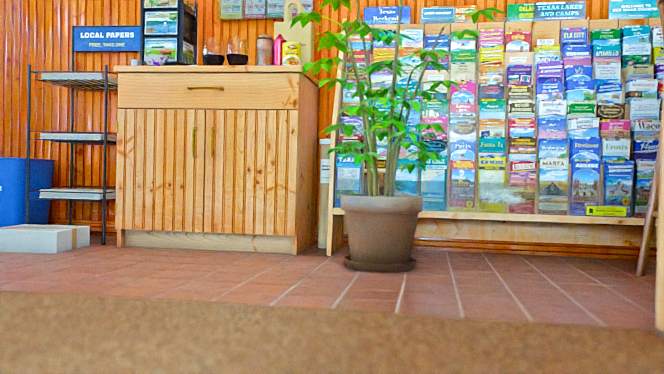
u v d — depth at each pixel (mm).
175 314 1355
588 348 1168
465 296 1694
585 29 2626
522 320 1420
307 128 2643
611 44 2550
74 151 3104
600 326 1386
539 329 1304
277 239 2546
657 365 1074
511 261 2473
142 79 2571
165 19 2686
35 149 3140
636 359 1105
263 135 2489
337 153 2594
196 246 2605
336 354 1078
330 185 2513
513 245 2740
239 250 2574
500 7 2751
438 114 2577
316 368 997
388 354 1085
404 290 1760
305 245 2671
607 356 1118
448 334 1238
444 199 2460
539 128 2478
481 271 2176
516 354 1111
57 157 3119
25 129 3146
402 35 2215
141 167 2578
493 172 2428
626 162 2324
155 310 1390
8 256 2269
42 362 1003
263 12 2910
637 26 2568
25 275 1868
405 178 2487
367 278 1954
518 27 2685
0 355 1036
